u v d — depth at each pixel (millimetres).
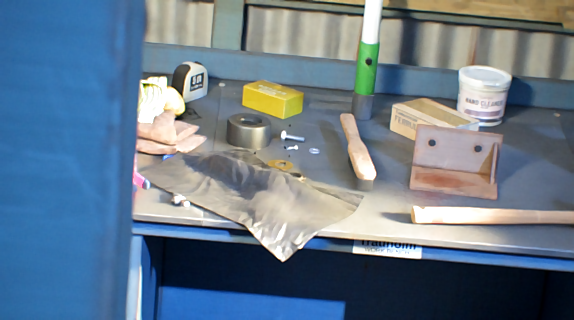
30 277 487
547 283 3329
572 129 3105
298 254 3315
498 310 3359
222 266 3327
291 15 3211
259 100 3029
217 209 2583
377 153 2890
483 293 3345
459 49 3248
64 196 477
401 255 2605
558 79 3191
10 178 475
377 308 3359
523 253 2569
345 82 3187
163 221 2554
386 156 2880
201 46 3239
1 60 461
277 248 2539
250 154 2817
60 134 470
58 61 461
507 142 3005
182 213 2565
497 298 3349
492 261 2608
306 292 3347
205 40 3231
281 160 2814
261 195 2621
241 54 3167
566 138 3057
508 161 2913
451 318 3367
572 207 2738
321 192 2640
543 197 2768
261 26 3233
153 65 3177
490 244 2564
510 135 3042
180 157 2759
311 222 2569
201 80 3059
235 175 2690
